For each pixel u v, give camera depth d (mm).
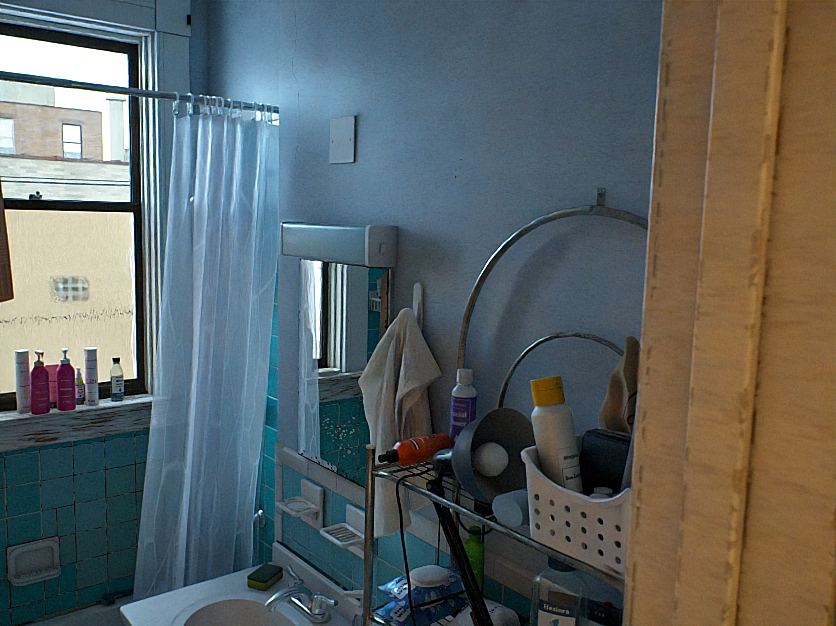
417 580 1469
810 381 397
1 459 2594
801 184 395
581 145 1352
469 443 1243
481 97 1542
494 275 1543
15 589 2671
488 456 1287
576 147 1361
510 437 1366
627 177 1281
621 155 1288
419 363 1661
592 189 1339
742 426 416
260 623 2084
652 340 470
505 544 1563
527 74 1442
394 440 1681
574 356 1393
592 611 1280
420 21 1678
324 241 1886
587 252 1356
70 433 2708
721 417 424
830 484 392
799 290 399
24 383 2616
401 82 1743
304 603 2025
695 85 438
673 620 457
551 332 1433
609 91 1299
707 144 434
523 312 1486
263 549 2753
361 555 1943
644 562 485
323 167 2024
